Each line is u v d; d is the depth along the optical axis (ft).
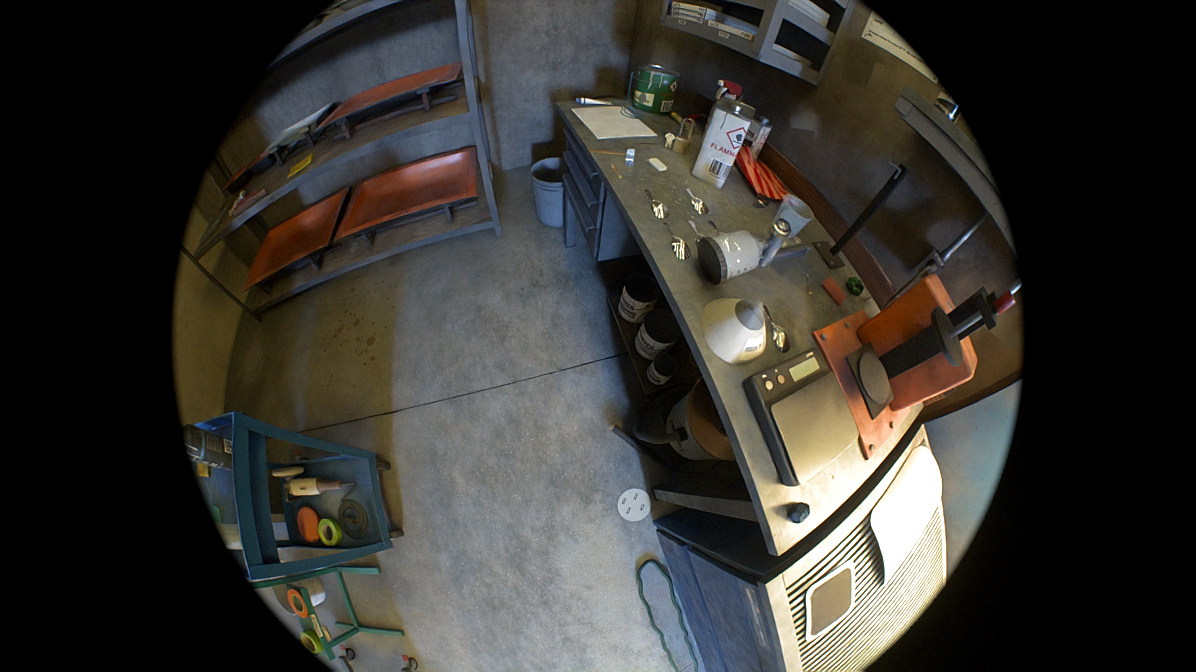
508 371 4.467
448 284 5.096
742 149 2.689
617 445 4.110
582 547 3.397
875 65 1.056
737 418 1.490
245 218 2.330
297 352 4.085
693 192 2.383
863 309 1.963
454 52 3.645
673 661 2.518
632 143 2.719
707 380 1.647
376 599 2.468
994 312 0.474
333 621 1.949
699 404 3.095
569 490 3.759
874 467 1.364
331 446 2.300
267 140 2.717
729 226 2.216
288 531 2.115
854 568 1.094
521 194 6.406
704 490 2.492
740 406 1.523
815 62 1.623
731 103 1.764
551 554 3.311
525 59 4.352
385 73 3.339
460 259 5.383
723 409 1.534
